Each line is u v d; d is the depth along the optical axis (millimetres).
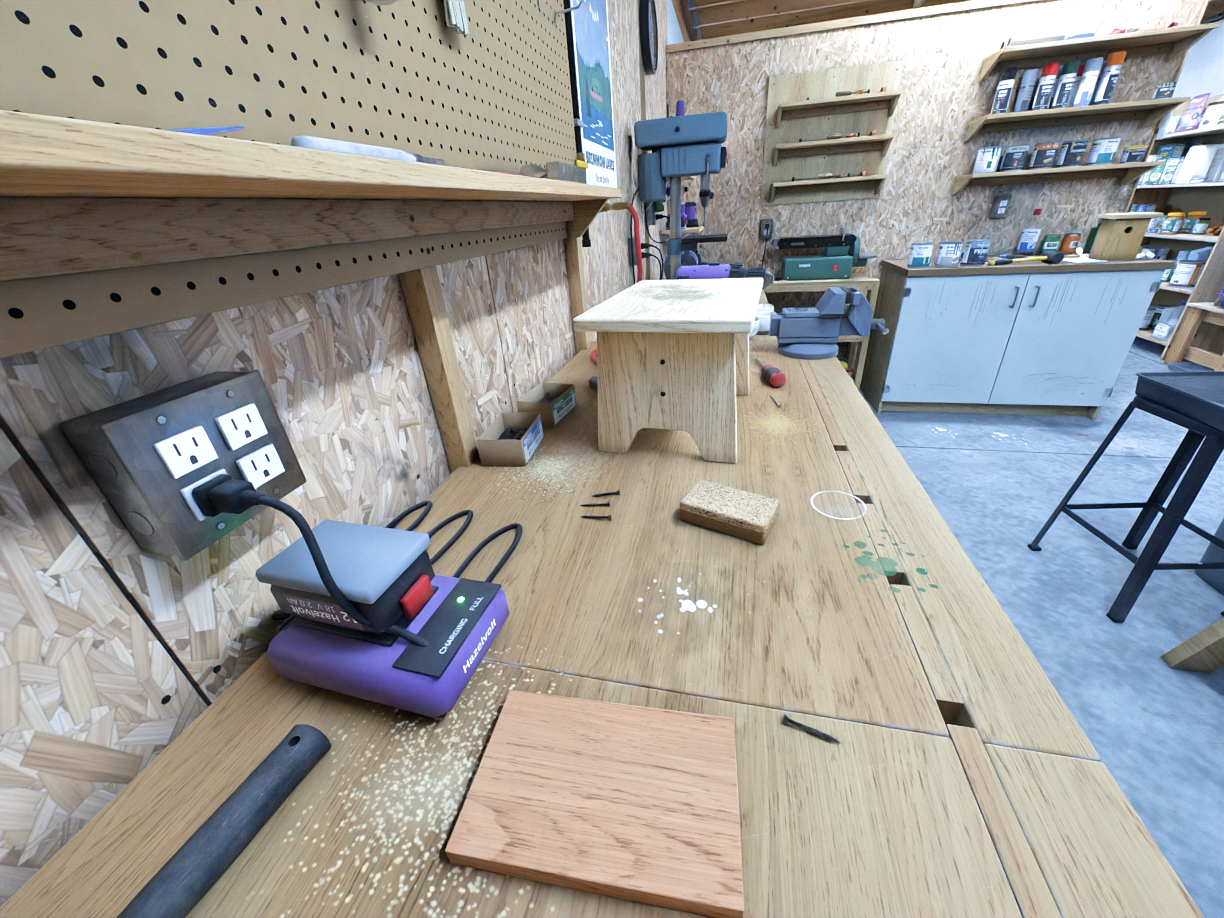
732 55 2701
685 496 593
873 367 3078
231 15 369
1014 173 2482
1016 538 1832
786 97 2726
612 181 1709
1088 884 261
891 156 2752
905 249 2952
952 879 268
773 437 787
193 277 353
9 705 298
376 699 372
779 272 3178
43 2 268
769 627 437
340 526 424
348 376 559
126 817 324
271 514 471
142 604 367
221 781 343
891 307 2788
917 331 2669
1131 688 1262
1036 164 2480
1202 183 3246
